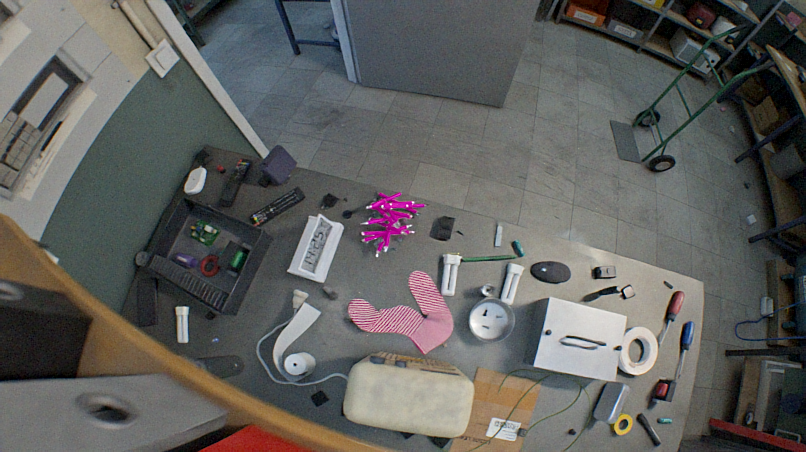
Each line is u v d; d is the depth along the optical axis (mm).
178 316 700
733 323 1393
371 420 440
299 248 762
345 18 1576
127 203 685
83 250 567
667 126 1972
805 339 1132
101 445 56
